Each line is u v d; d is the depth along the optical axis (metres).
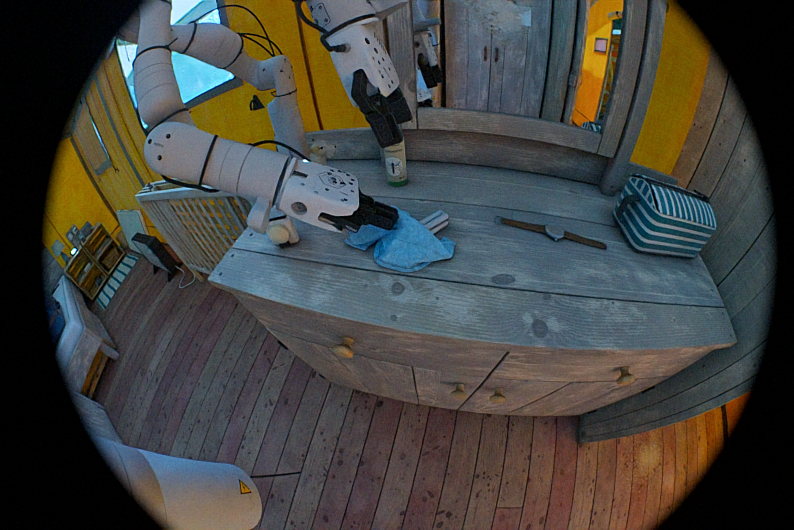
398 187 0.535
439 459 0.788
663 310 0.274
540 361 0.350
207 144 0.217
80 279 1.158
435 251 0.369
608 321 0.283
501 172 0.564
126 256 1.835
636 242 0.351
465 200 0.489
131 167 1.043
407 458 0.799
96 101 0.562
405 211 0.442
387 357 0.469
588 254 0.373
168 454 0.635
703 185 0.336
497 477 0.704
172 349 1.101
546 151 0.507
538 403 0.597
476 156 0.569
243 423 0.864
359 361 0.538
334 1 0.172
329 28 0.199
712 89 0.208
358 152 0.629
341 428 0.894
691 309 0.259
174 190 0.746
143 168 1.031
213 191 0.261
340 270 0.384
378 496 0.683
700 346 0.211
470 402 0.686
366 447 0.835
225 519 0.095
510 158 0.549
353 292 0.354
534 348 0.282
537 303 0.320
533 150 0.516
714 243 0.306
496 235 0.416
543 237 0.407
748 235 0.188
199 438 0.759
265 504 0.600
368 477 0.742
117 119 0.709
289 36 0.487
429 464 0.776
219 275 0.391
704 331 0.223
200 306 1.345
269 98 0.652
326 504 0.644
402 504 0.658
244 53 0.365
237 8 0.393
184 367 1.029
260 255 0.419
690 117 0.345
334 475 0.742
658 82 0.336
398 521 0.603
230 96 0.649
